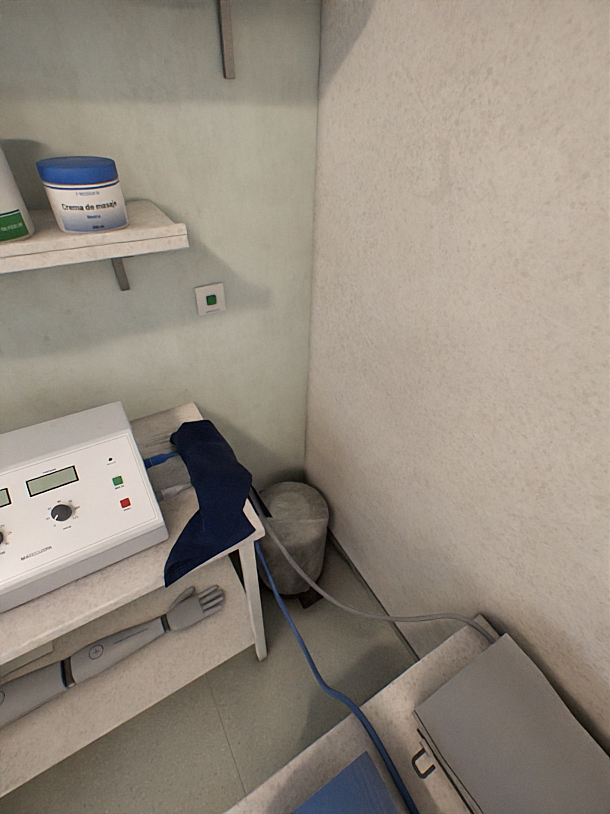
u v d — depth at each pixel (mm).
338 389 1093
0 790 903
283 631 1368
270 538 1214
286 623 1388
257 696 1222
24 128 598
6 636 612
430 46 545
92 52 588
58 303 761
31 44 553
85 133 637
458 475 775
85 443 702
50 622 629
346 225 832
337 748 661
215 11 632
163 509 799
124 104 641
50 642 1132
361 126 705
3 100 570
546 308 520
